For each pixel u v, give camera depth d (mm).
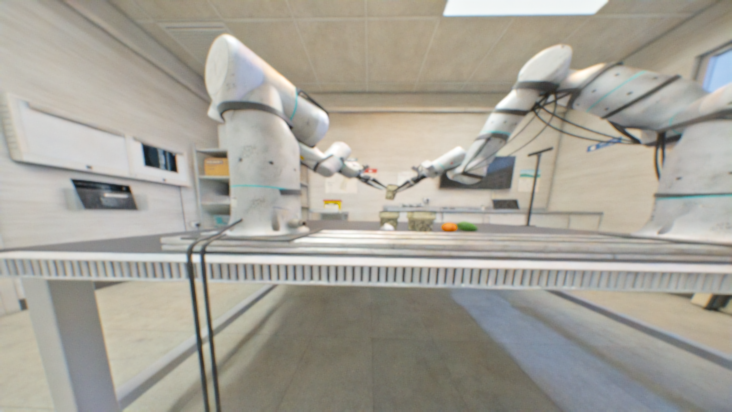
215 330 580
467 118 1998
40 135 902
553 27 1272
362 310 957
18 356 623
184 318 859
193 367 591
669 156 343
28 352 641
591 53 1468
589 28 1274
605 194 1597
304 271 222
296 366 601
